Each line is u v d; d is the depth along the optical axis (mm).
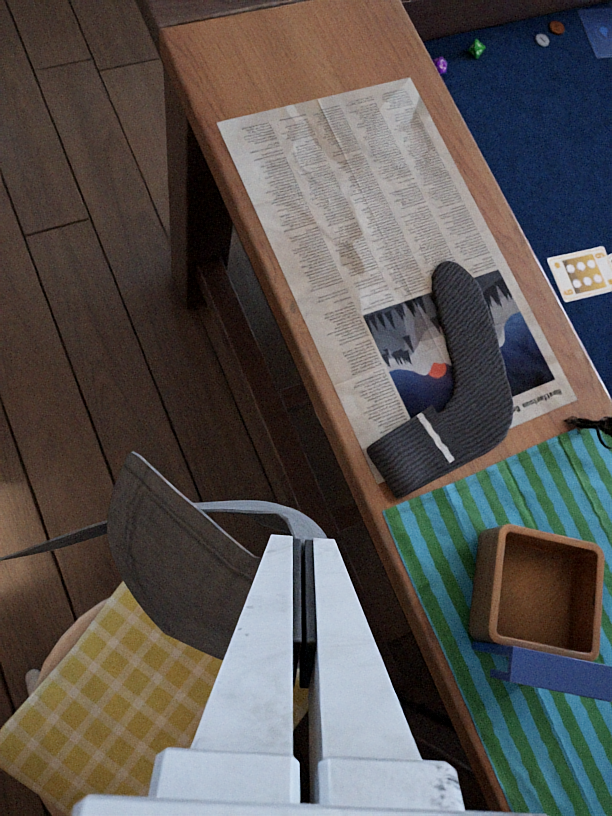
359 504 661
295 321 675
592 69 979
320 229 709
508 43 962
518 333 719
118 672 800
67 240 1458
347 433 652
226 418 1415
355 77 774
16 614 1238
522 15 970
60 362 1382
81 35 1609
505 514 659
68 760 767
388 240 721
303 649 141
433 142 768
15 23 1586
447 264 721
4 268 1415
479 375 690
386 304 699
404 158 755
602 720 621
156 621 315
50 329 1397
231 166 711
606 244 895
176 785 102
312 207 715
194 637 301
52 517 1296
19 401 1345
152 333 1436
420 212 739
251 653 129
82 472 1330
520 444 684
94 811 83
